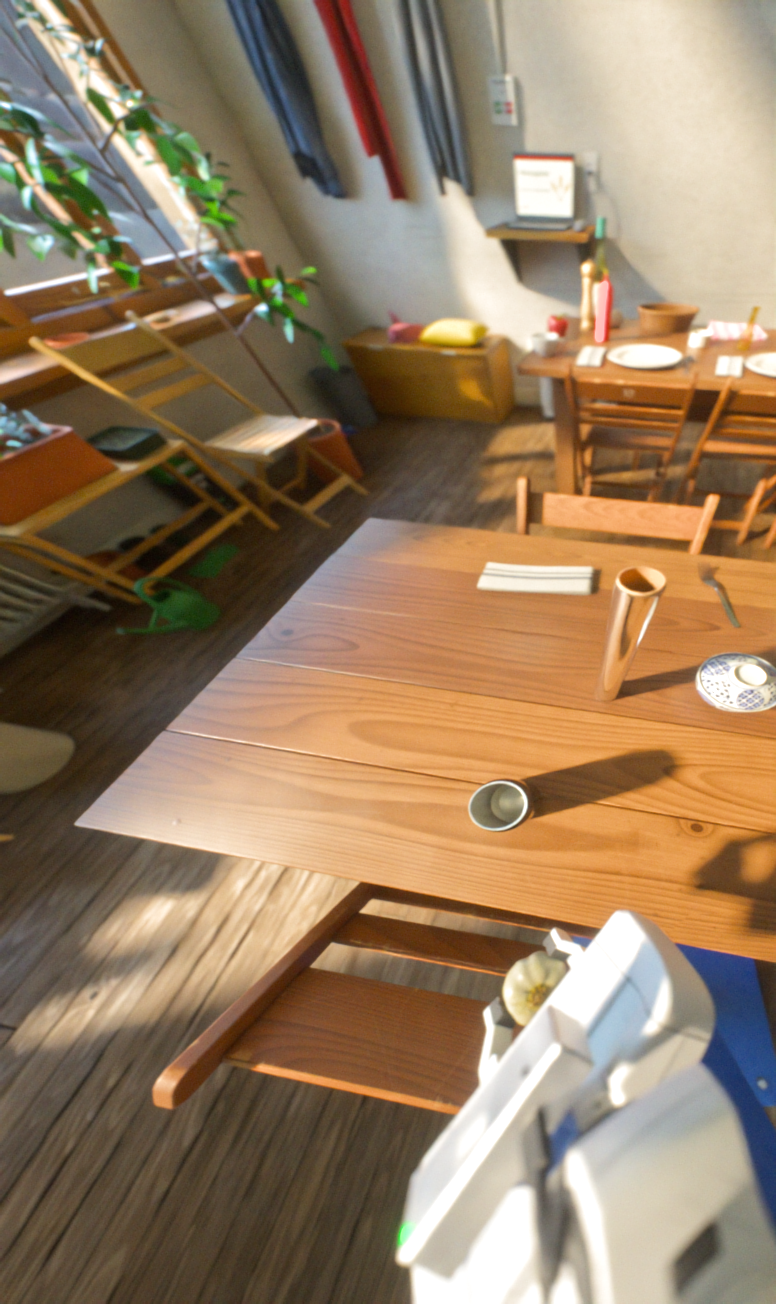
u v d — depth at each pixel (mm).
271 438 1511
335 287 2182
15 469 1062
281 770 448
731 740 477
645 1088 164
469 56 1408
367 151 1607
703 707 504
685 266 1862
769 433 1261
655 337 1392
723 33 1290
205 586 1602
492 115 1518
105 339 1286
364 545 688
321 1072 297
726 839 411
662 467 2212
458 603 607
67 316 1344
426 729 480
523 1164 127
